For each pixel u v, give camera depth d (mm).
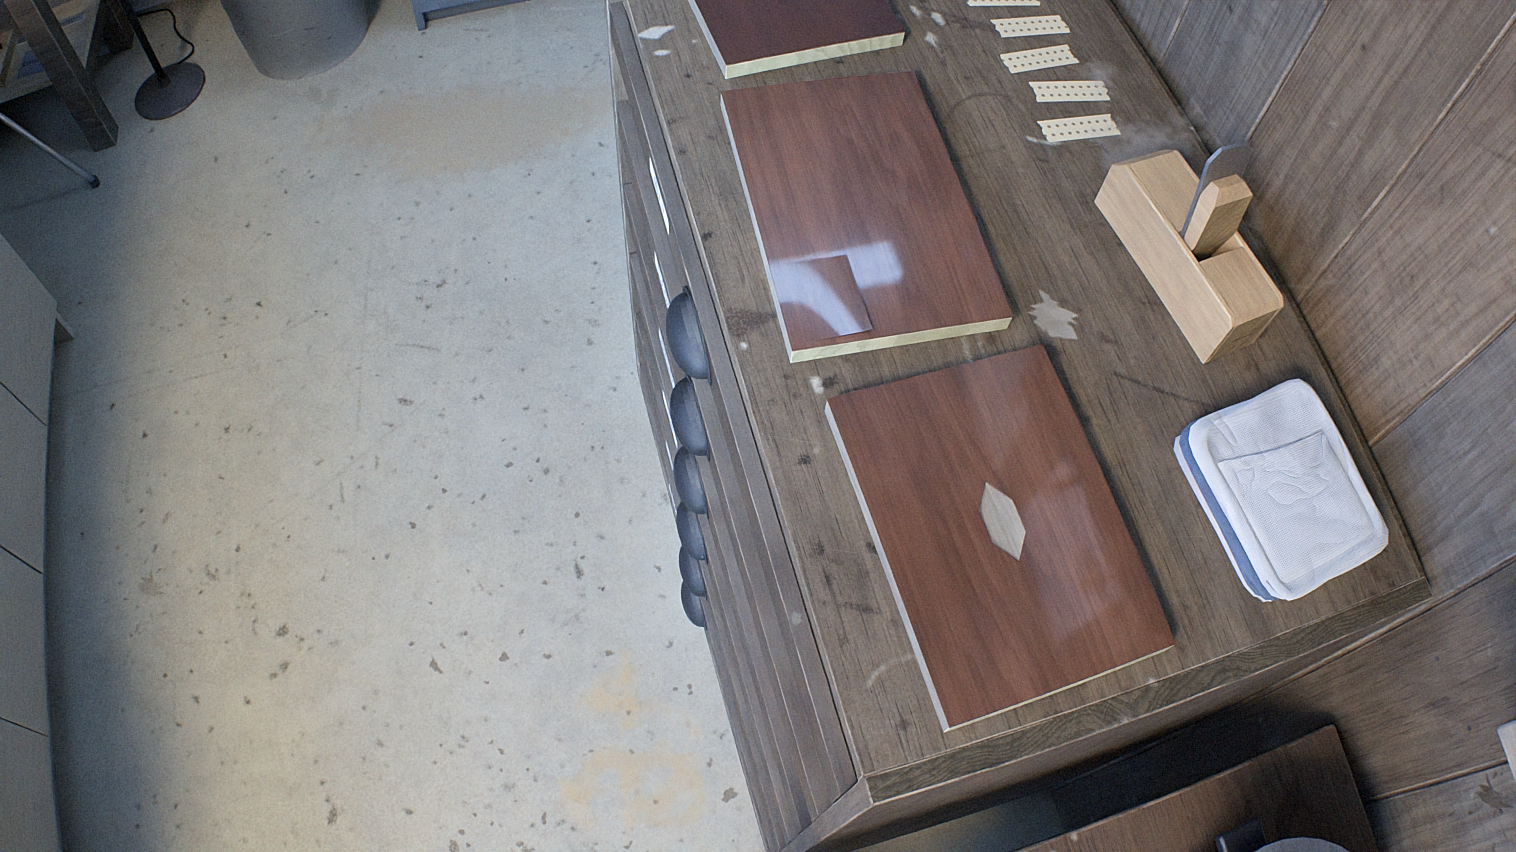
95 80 2313
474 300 2060
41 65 1916
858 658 672
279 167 2193
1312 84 751
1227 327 740
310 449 1898
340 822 1605
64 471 1840
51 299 1847
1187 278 767
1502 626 660
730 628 1301
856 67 902
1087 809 1549
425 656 1743
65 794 1568
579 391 1983
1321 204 782
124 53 2357
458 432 1932
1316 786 838
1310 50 740
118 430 1888
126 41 2338
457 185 2186
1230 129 878
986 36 933
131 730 1634
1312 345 804
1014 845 1658
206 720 1658
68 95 2021
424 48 2370
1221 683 675
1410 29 626
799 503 717
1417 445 729
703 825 1651
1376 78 676
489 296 2065
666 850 1629
